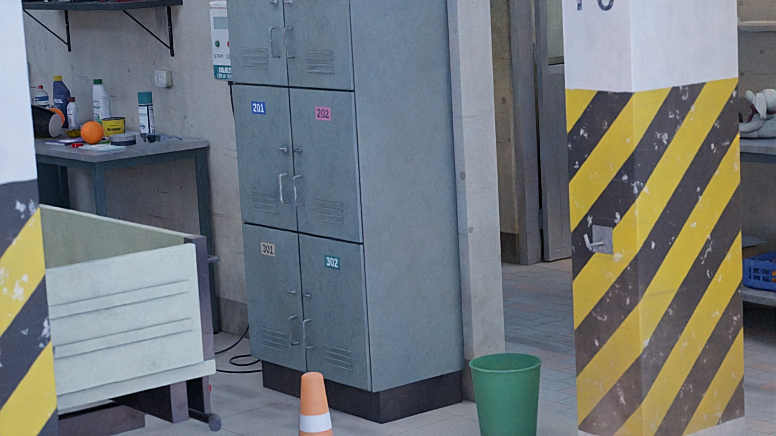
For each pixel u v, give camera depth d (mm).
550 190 8504
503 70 8414
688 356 5079
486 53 5977
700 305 5089
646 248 4921
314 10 5792
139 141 7337
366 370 5860
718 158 5073
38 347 3758
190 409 4722
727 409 5213
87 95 8108
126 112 7831
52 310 4157
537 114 8669
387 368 5909
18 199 3693
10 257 3695
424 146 5911
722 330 5162
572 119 5035
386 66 5774
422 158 5911
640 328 4942
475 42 5941
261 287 6315
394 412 5948
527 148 8430
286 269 6164
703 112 5012
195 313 4419
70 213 5034
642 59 4833
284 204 6112
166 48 7463
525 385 5522
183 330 4393
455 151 5997
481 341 6098
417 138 5888
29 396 3757
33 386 3760
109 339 4262
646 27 4830
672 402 5056
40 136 7617
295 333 6179
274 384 6429
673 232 4984
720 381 5180
